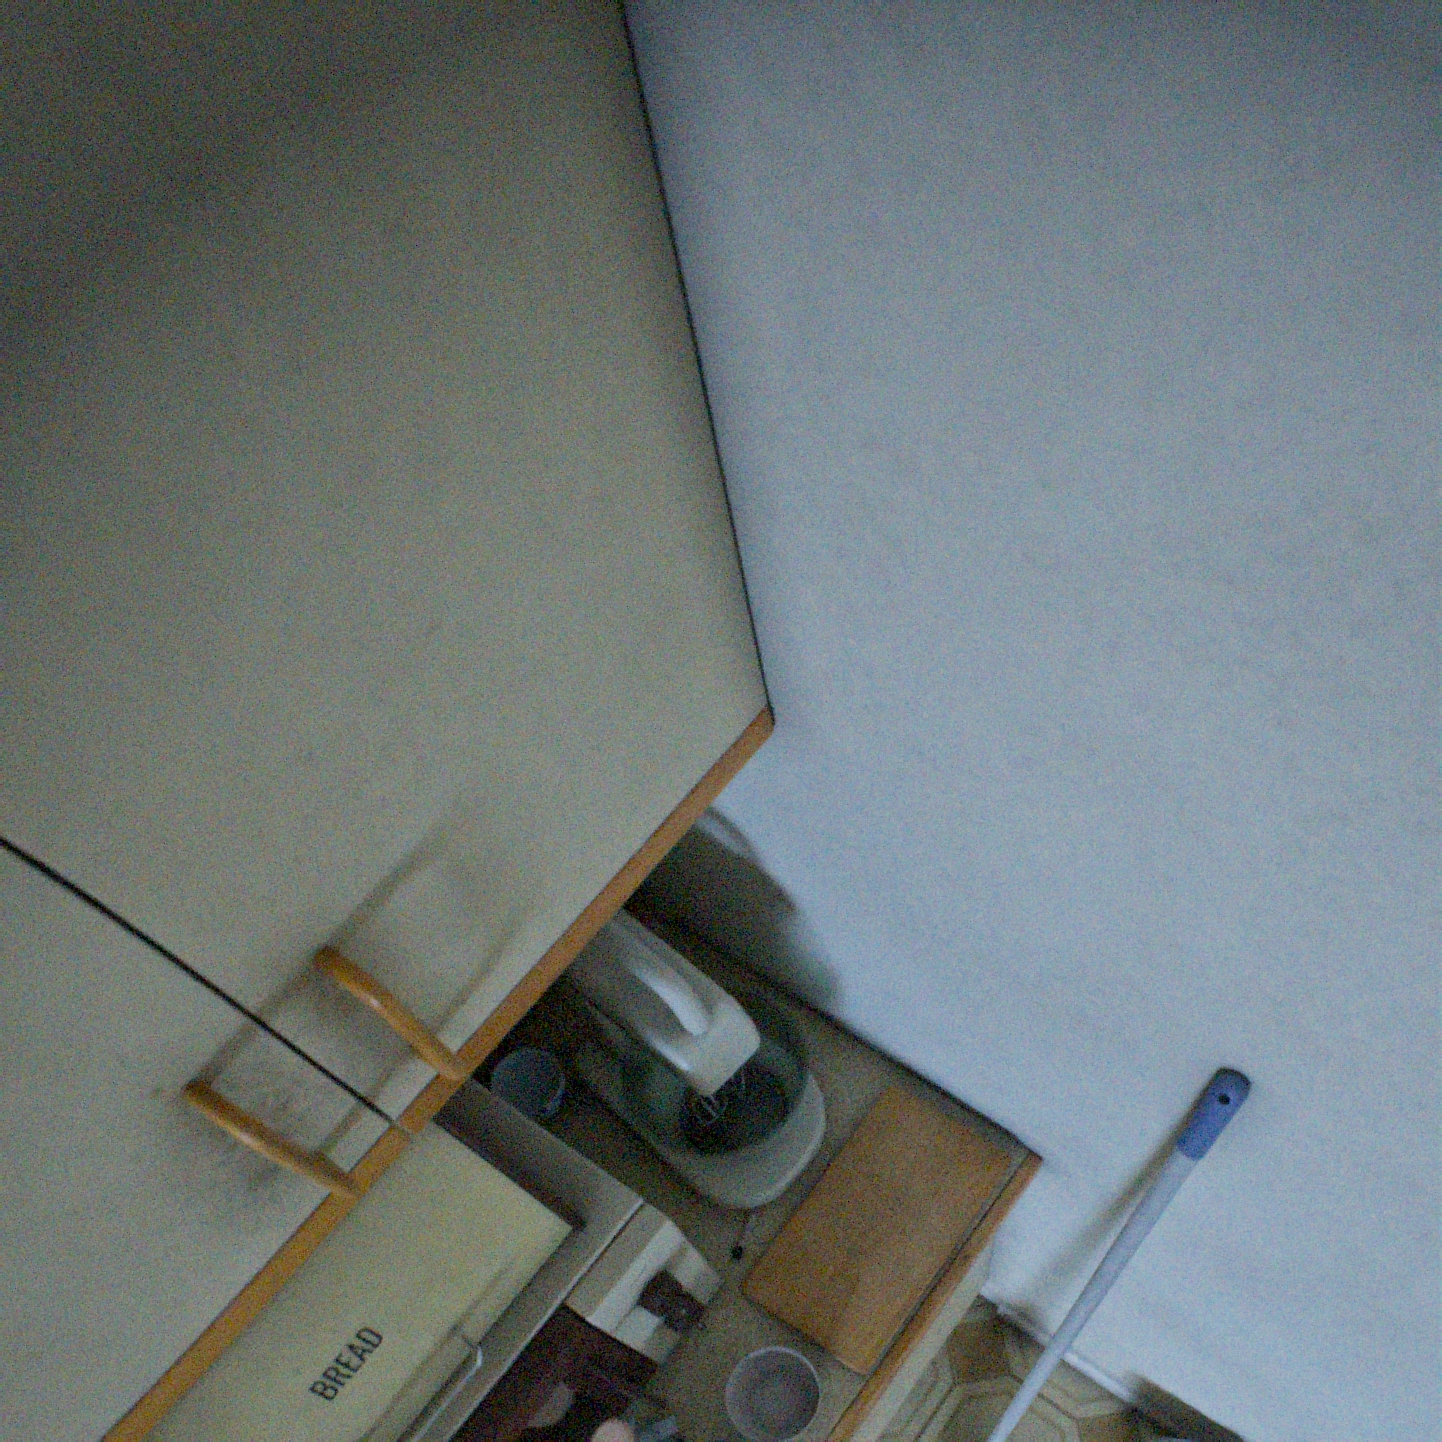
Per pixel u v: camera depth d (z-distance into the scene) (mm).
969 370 489
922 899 921
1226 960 732
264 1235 670
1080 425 477
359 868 572
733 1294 1222
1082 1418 2059
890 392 523
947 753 730
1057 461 498
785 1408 1178
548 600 579
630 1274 958
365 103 425
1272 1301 1204
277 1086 610
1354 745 527
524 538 545
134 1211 576
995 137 421
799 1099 1257
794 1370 1184
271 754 495
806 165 472
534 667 596
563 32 469
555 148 477
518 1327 938
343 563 476
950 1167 1243
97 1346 611
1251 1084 845
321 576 471
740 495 646
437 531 504
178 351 405
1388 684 489
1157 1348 1663
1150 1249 1305
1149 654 557
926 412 520
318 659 489
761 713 807
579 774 676
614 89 490
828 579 659
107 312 391
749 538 673
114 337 394
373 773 546
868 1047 1312
